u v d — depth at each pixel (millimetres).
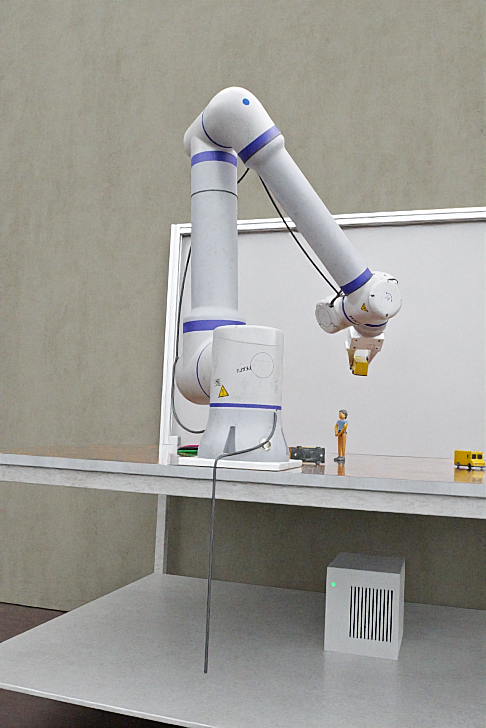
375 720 1340
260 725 1299
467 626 2043
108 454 1629
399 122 2664
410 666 1669
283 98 2804
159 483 1334
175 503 2733
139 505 2772
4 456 1445
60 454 1521
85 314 2934
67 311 2958
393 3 2725
